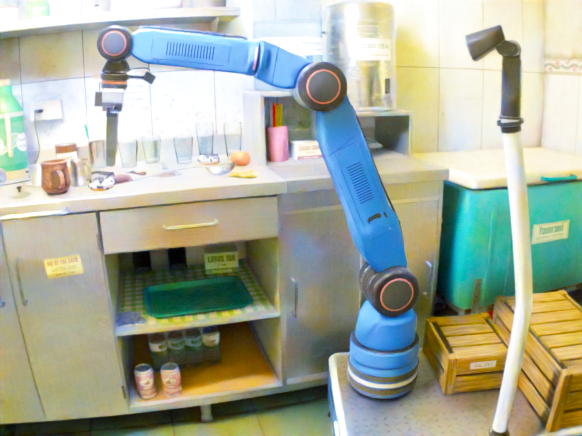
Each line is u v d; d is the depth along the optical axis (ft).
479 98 7.549
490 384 4.597
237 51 3.762
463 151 7.221
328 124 3.998
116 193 4.666
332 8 5.951
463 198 5.736
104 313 4.870
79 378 4.960
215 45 3.718
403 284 4.366
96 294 4.801
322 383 5.865
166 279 6.393
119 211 4.673
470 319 5.232
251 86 6.585
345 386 4.870
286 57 3.824
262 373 5.976
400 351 4.463
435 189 5.621
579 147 7.228
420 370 5.071
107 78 3.663
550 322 4.647
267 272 5.885
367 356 4.514
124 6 5.888
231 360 6.270
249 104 6.144
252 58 3.764
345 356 5.422
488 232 5.733
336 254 5.568
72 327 4.812
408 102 7.239
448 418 4.264
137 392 5.548
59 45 5.785
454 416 4.283
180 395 5.521
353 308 5.803
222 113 6.571
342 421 4.338
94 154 5.913
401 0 6.825
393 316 4.451
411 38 7.008
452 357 4.518
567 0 6.948
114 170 5.827
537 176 5.752
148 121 6.337
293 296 5.554
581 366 3.820
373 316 4.554
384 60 5.966
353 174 4.133
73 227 4.586
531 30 7.525
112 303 5.080
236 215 4.995
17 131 5.477
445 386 4.581
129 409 5.281
